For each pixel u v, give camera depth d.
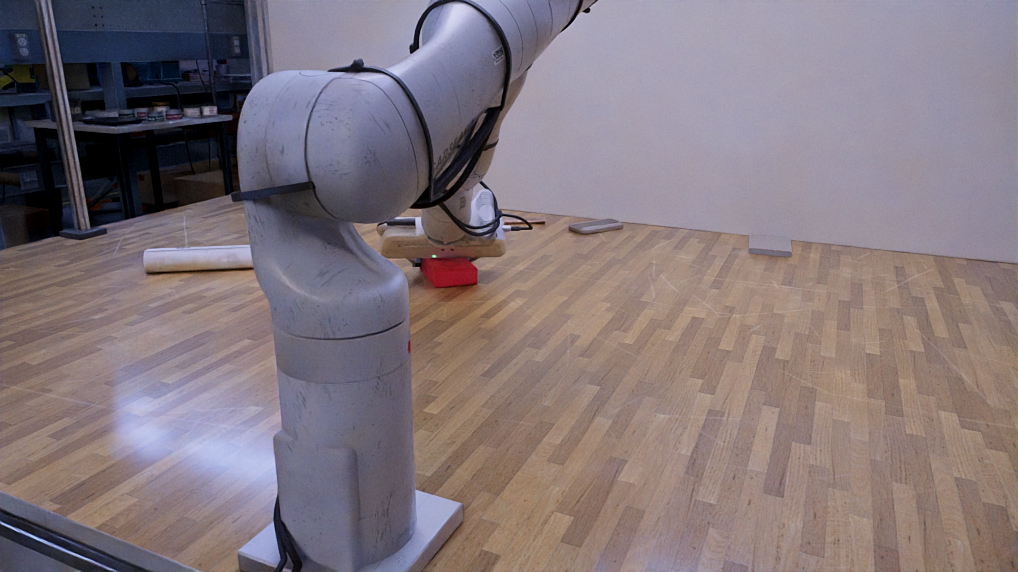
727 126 1.413
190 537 0.561
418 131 0.438
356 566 0.499
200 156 4.114
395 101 0.421
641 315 1.024
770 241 1.365
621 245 1.378
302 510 0.500
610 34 1.459
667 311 1.040
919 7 1.229
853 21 1.275
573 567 0.531
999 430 0.723
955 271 1.231
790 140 1.373
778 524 0.580
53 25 1.307
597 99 1.507
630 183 1.527
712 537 0.564
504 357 0.885
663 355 0.893
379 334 0.463
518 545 0.554
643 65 1.448
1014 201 1.249
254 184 0.440
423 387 0.807
